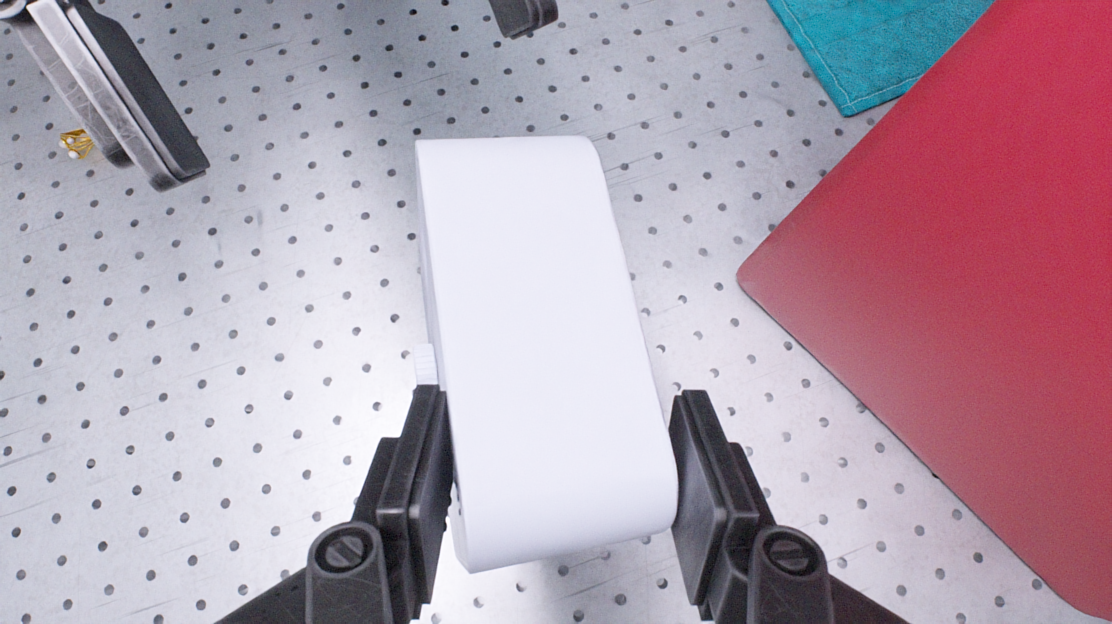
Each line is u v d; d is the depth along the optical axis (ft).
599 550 1.045
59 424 1.115
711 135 1.268
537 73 1.316
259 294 1.182
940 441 0.960
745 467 0.396
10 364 1.148
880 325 0.865
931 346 0.802
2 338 1.163
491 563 0.388
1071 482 0.762
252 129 1.286
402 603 0.327
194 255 1.207
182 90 1.317
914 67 1.295
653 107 1.289
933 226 0.651
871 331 0.895
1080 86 0.436
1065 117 0.460
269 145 1.284
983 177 0.558
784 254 0.943
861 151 0.674
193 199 1.242
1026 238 0.565
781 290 1.031
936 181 0.607
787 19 1.333
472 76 1.316
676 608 1.018
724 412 1.108
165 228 1.224
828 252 0.843
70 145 1.270
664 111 1.286
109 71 0.368
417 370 0.518
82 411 1.122
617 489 0.396
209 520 1.065
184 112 1.302
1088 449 0.694
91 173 1.275
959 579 1.023
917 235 0.680
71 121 1.299
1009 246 0.587
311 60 1.333
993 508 0.972
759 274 1.055
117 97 0.371
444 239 0.435
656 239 1.204
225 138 1.281
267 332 1.160
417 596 0.360
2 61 1.348
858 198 0.719
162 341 1.158
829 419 1.102
